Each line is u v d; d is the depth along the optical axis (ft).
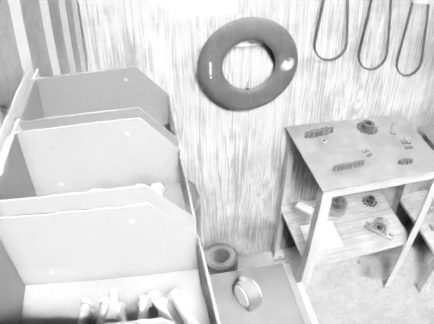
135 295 1.526
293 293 3.640
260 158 6.250
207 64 4.868
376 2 4.936
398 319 6.359
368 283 7.036
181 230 1.474
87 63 5.113
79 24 4.331
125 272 1.570
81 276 1.542
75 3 4.157
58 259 1.457
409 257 7.440
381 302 6.680
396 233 6.273
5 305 1.260
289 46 4.910
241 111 5.657
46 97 2.190
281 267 3.886
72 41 4.086
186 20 4.696
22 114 1.800
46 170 1.849
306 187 6.847
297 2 4.787
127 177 1.969
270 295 3.633
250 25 4.648
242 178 6.434
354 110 6.017
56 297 1.492
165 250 1.528
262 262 7.541
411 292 6.782
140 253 1.513
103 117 1.843
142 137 1.844
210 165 6.149
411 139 5.663
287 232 7.499
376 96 5.928
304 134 5.753
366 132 5.763
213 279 3.790
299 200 7.014
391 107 6.119
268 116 5.794
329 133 5.773
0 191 1.410
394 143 5.582
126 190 1.430
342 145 5.545
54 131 1.730
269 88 5.241
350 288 6.979
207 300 1.429
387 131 5.822
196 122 5.630
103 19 4.478
